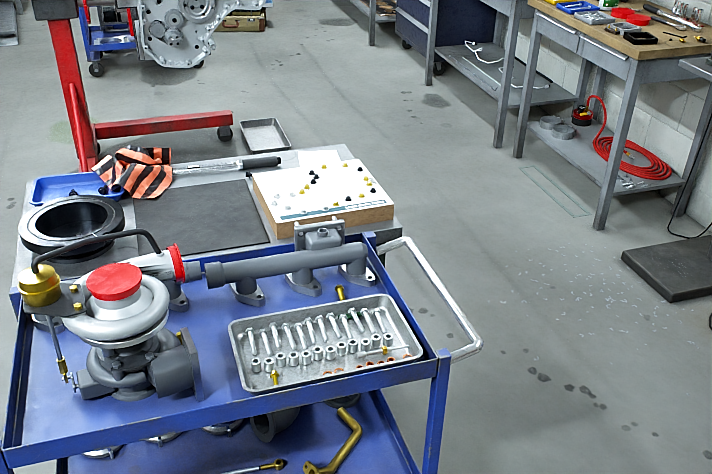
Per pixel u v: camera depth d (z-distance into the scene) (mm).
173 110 4497
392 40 5797
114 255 1616
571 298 2903
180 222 1734
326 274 1566
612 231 3347
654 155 3572
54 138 4120
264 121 4290
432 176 3790
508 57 3799
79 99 3359
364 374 1247
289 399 1223
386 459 1574
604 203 3268
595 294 2928
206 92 4766
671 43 2932
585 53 3226
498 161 3954
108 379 1188
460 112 4540
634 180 3358
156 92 4752
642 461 2204
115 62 5245
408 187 3683
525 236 3298
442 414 1371
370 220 1746
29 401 1234
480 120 4436
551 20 3411
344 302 1436
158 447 1593
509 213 3474
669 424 2334
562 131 3824
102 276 1156
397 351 1355
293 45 5648
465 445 2247
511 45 3766
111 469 1540
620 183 3330
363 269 1532
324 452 1588
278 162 1997
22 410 1216
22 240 1564
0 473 1116
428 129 4308
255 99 4674
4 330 2682
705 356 2617
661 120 3567
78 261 1587
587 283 2992
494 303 2867
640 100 3692
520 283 2985
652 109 3616
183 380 1207
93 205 1689
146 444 1600
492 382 2487
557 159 3986
